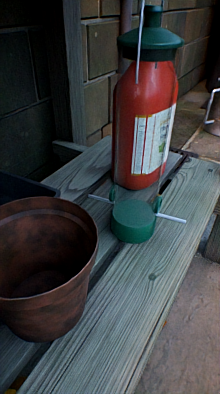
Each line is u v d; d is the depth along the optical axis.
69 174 0.545
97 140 0.972
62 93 0.638
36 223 0.312
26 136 0.664
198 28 1.569
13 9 0.528
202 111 1.531
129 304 0.321
